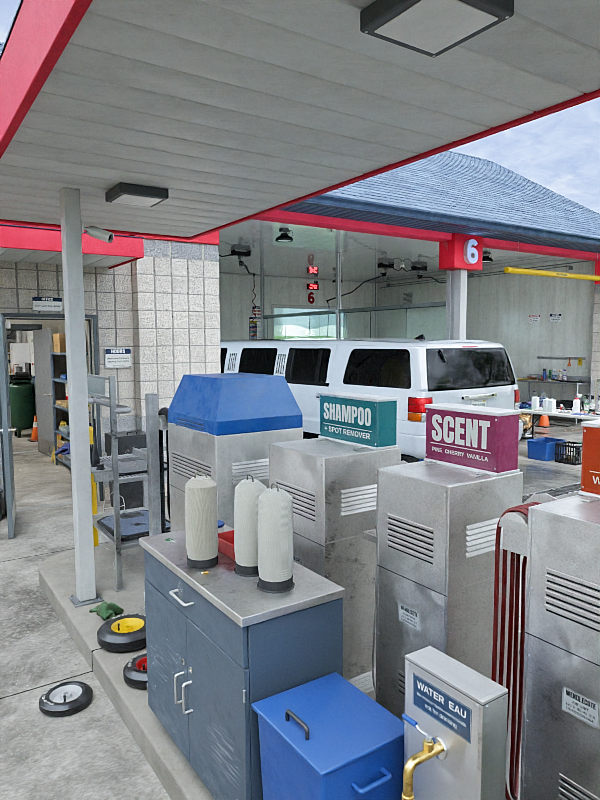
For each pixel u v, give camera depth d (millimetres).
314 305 17684
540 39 1905
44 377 9569
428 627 1985
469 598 1966
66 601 3956
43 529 5888
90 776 2526
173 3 1691
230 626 1929
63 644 3635
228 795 2017
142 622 3464
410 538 2031
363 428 2565
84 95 2313
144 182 3574
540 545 1616
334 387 8116
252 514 2135
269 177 3480
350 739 1648
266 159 3139
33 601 4244
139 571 4468
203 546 2226
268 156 3090
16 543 5480
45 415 9659
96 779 2508
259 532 2023
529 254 12890
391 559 2117
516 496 2061
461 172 12483
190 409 3170
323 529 2380
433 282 17021
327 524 2381
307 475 2452
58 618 3980
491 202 10574
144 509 5027
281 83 2218
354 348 7932
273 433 3082
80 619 3697
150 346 6926
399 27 1702
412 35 1747
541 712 1644
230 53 1991
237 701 1919
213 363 7366
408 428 7098
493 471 2015
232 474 2968
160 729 2640
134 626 3476
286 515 2006
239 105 2422
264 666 1905
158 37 1879
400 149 2994
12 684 3211
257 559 2158
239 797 1947
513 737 1924
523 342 14707
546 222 10555
